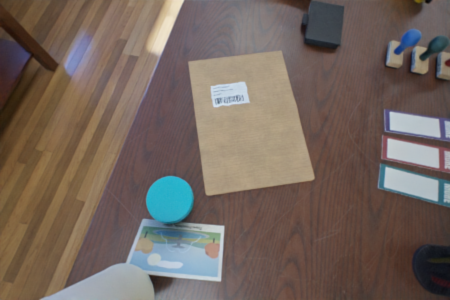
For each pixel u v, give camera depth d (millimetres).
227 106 535
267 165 500
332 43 570
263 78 558
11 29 1286
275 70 564
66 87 1596
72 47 1684
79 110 1548
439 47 507
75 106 1556
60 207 1376
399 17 615
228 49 585
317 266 450
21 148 1474
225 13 616
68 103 1562
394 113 537
